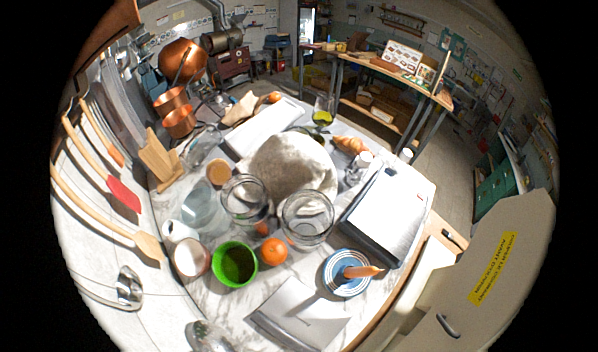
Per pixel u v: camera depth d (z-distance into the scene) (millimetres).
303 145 304
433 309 134
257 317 189
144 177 362
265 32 2552
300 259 280
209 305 201
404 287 277
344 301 228
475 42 968
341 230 307
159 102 610
